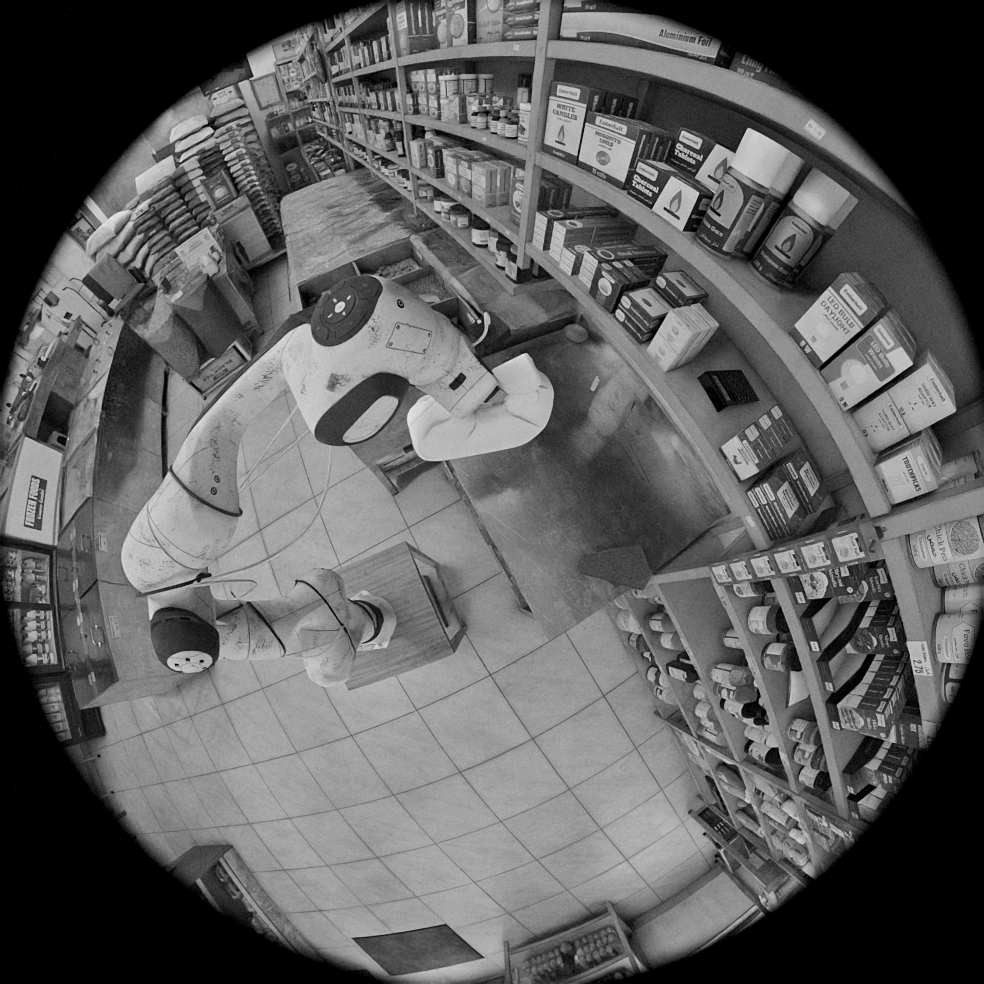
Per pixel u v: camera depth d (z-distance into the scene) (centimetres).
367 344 23.2
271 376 30.3
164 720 118.9
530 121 36.8
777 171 16.3
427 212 106.8
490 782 131.9
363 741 136.5
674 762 133.1
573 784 131.4
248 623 40.8
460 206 91.5
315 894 86.4
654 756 135.5
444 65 60.6
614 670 153.7
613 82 33.7
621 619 142.1
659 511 92.9
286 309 229.9
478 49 27.3
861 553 24.6
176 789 99.3
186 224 166.3
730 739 74.1
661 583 92.0
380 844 111.3
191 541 23.5
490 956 73.4
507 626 160.7
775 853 49.6
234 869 77.0
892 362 15.6
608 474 96.0
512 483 94.2
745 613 59.6
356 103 90.3
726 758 78.6
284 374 30.1
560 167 41.7
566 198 61.1
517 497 93.0
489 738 141.1
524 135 42.4
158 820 82.5
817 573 36.4
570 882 102.9
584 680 152.1
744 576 50.9
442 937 80.2
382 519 175.8
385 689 147.5
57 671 81.4
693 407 53.3
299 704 140.1
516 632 159.9
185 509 22.8
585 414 102.0
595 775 133.0
